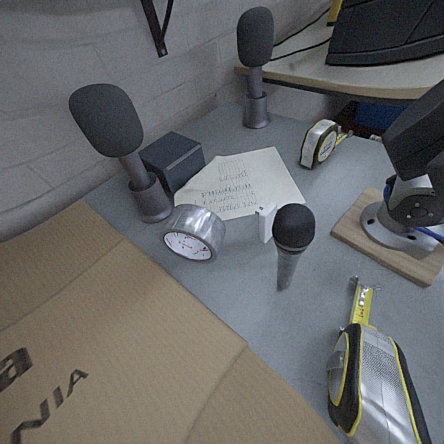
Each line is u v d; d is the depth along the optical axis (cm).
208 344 32.1
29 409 31.2
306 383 29.1
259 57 54.2
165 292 37.8
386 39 59.0
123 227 49.6
